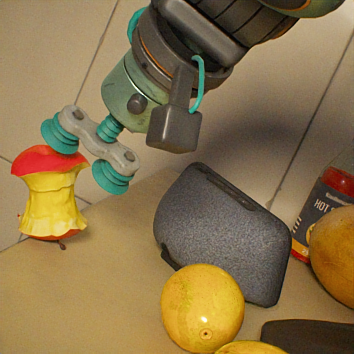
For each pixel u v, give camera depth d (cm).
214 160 101.0
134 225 72.8
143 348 50.0
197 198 65.6
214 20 46.5
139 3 100.3
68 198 58.6
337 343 63.2
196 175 69.4
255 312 64.9
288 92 97.4
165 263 66.8
